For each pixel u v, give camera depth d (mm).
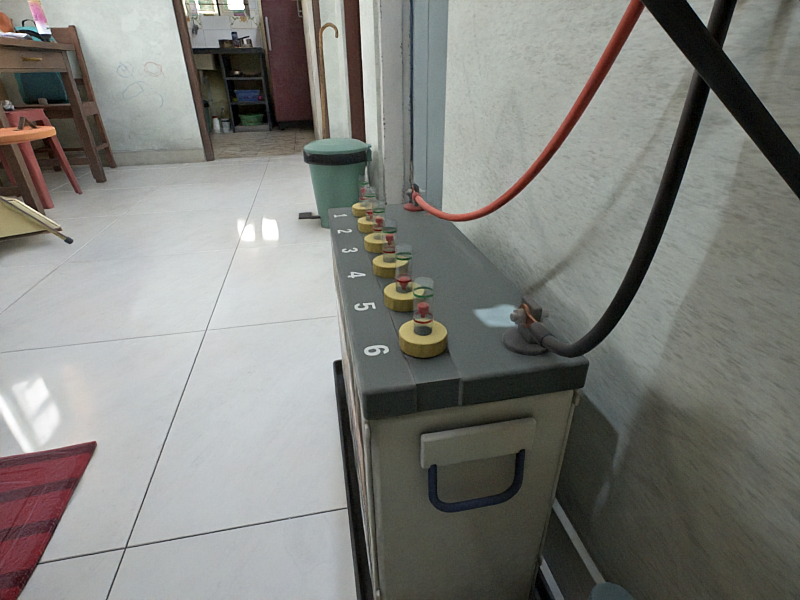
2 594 557
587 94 329
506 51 576
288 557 606
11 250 1690
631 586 432
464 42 719
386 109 1646
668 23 156
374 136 1816
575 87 438
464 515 424
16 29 2328
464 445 362
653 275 360
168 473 736
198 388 933
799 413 258
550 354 366
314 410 867
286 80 4684
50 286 1396
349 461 736
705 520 334
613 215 401
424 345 357
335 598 558
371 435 357
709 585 336
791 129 246
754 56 262
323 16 3024
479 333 396
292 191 2447
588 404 473
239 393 917
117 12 2802
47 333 1142
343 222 691
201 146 3246
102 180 2716
